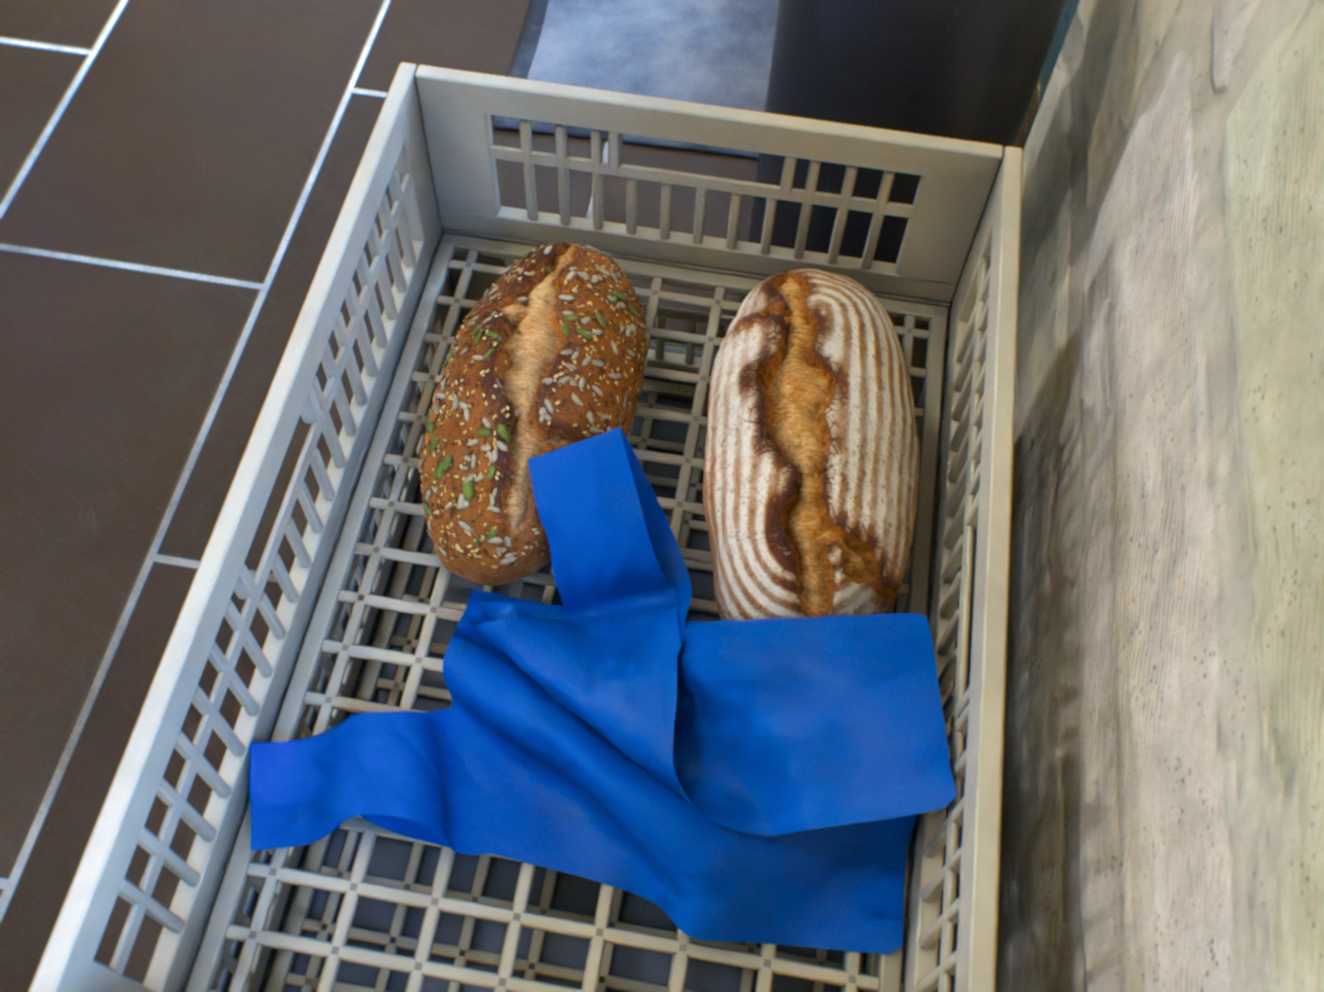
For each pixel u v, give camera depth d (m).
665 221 0.881
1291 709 0.470
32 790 1.011
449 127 0.839
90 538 1.127
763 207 1.057
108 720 1.042
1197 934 0.515
